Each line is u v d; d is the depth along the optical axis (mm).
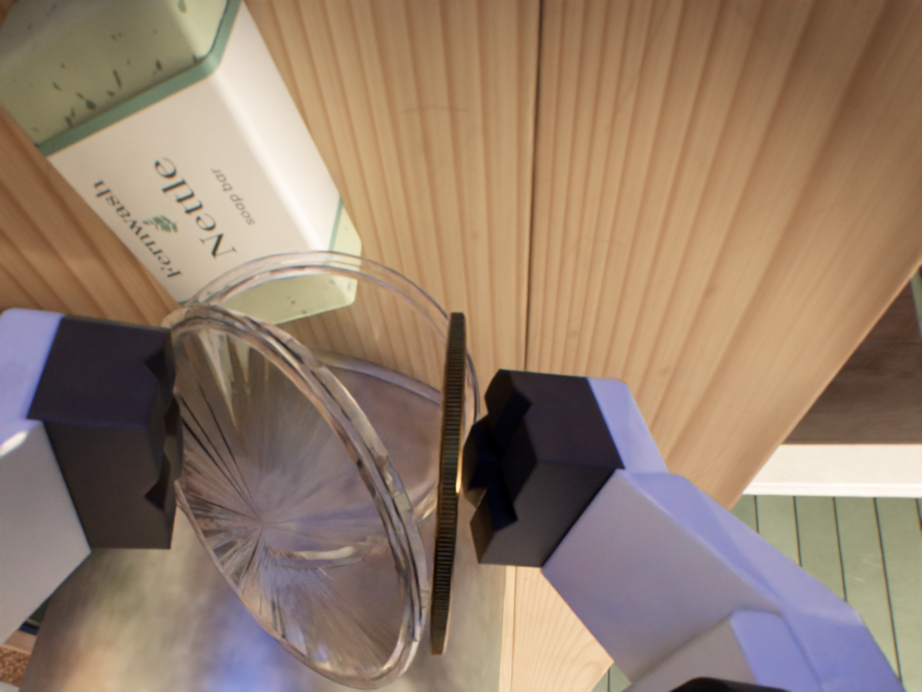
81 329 54
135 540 61
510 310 206
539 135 151
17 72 128
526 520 64
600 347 216
